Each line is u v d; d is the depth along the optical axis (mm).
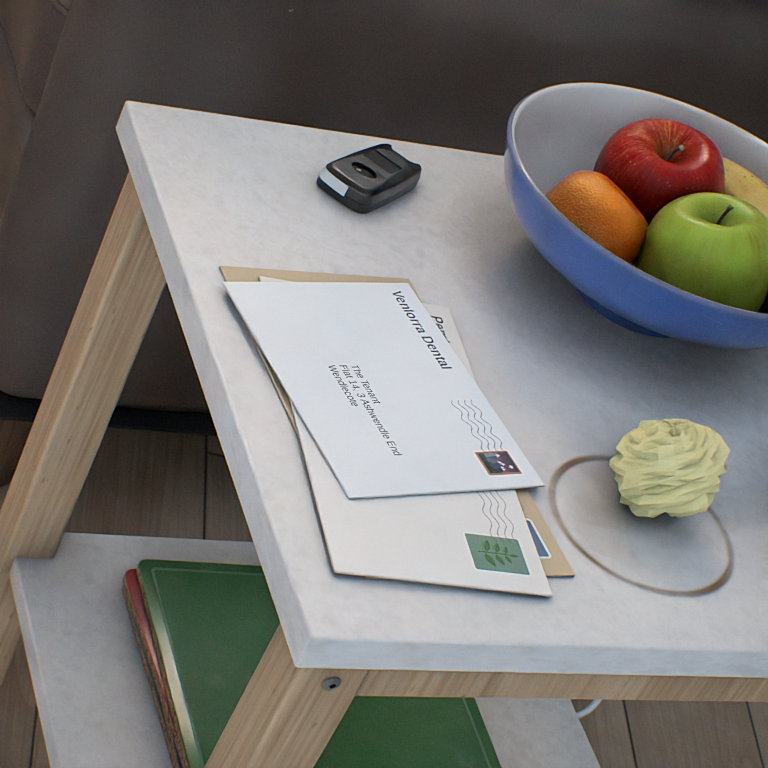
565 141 1219
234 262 1081
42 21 1507
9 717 1500
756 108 1558
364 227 1154
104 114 1415
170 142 1151
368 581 923
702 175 1158
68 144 1439
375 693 958
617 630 958
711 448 1019
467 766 1314
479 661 927
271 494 946
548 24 1447
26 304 1522
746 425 1135
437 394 1043
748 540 1051
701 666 980
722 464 1018
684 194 1156
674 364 1158
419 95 1464
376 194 1161
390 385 1035
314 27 1397
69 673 1288
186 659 1299
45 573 1348
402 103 1465
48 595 1334
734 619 996
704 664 980
